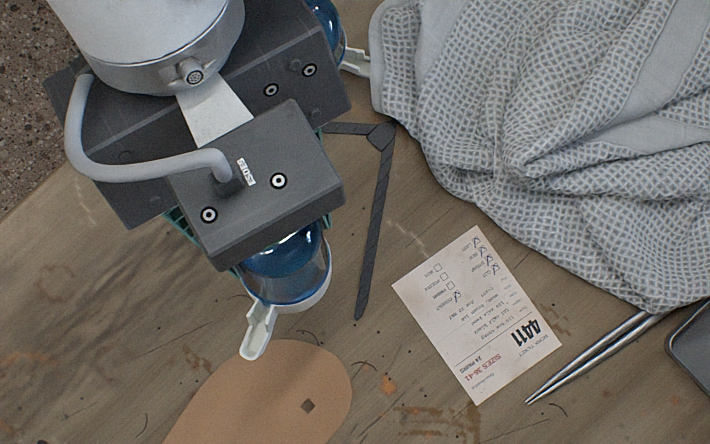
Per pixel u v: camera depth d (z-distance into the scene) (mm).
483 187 809
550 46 790
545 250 810
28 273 823
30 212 825
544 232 807
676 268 807
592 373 819
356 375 819
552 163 763
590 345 817
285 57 543
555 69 789
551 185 782
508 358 819
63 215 824
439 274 821
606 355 814
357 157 826
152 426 818
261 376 816
